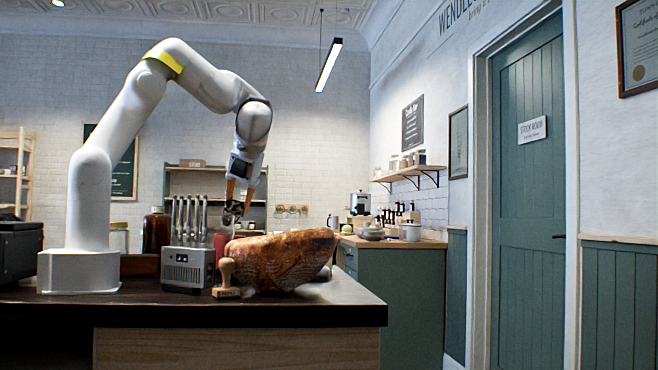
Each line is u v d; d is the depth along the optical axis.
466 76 3.035
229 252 0.924
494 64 2.866
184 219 5.593
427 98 3.789
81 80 5.502
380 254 3.207
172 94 5.640
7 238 0.872
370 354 0.882
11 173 5.082
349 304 0.857
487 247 2.836
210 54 5.723
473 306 2.833
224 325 0.821
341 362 0.874
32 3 5.042
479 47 2.807
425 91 3.842
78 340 1.063
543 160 2.340
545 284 2.288
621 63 1.633
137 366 0.824
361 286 1.076
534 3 2.207
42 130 5.416
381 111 5.345
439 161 3.488
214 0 5.009
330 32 5.788
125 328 0.825
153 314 0.806
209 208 5.638
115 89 5.552
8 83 5.384
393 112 4.825
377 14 5.189
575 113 1.896
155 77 0.970
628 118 1.622
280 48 5.843
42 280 0.862
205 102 1.042
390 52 5.005
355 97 5.942
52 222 5.384
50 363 0.893
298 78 5.856
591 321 1.767
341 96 5.918
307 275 0.965
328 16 5.386
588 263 1.800
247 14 5.370
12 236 0.892
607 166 1.726
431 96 3.695
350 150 5.902
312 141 5.843
